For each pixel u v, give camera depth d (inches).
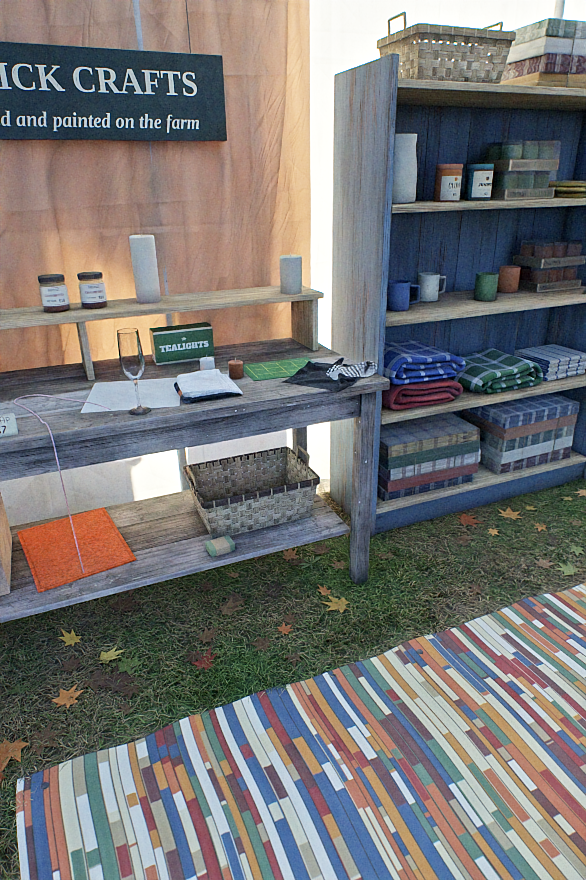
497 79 73.55
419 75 69.38
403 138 74.03
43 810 51.44
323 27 77.75
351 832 49.25
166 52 68.96
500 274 93.62
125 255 76.99
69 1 65.10
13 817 51.02
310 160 81.79
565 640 69.28
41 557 71.81
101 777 54.19
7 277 72.96
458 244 93.28
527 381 93.86
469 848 47.90
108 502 91.55
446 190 79.42
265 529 77.08
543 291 94.18
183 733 58.41
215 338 86.83
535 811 50.61
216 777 54.05
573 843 48.12
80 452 58.04
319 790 52.71
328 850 47.96
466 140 86.99
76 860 47.53
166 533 76.58
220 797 52.22
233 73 74.15
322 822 50.04
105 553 72.36
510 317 103.22
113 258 76.57
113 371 72.87
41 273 73.89
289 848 48.14
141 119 70.53
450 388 88.39
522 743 56.75
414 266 91.61
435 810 50.85
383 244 72.45
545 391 93.63
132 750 56.77
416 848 47.97
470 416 102.19
